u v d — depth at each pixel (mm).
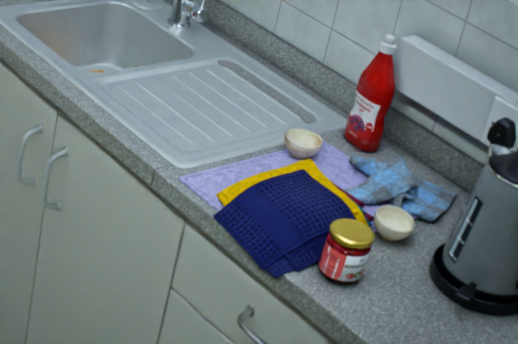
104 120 1934
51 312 2197
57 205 2106
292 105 2122
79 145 2024
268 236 1629
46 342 2233
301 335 1601
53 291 2177
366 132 1973
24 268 2262
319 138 1931
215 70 2220
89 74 2089
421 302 1569
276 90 2173
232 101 2096
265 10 2293
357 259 1556
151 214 1870
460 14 1888
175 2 2364
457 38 1900
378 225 1700
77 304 2109
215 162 1863
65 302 2145
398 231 1684
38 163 2153
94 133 1938
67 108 1999
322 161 1922
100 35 2466
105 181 1970
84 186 2029
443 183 1927
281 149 1947
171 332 1868
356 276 1573
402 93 1965
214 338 1773
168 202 1826
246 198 1689
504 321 1550
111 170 1950
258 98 2134
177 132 1945
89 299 2070
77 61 2452
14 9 2315
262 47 2302
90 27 2440
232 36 2374
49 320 2208
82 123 1965
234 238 1655
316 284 1574
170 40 2346
